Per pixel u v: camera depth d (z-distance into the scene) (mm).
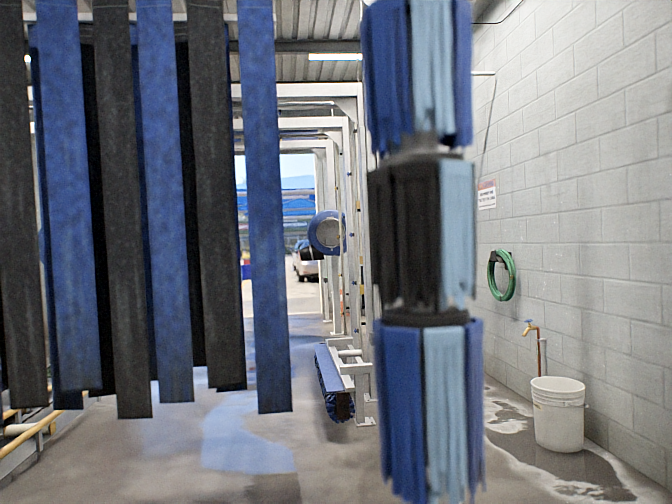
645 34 2224
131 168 2105
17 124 2055
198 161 2128
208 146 2143
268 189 2179
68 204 2088
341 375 3182
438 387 1214
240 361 2201
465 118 1246
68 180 2087
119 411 2146
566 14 2816
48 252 2377
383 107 1250
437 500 2060
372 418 3273
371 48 1280
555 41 2940
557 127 2964
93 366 2128
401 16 1188
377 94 1253
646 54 2224
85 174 2103
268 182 2178
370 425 3167
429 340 1204
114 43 2087
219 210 2163
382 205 1266
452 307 1384
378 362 1353
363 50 1324
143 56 2111
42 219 2375
